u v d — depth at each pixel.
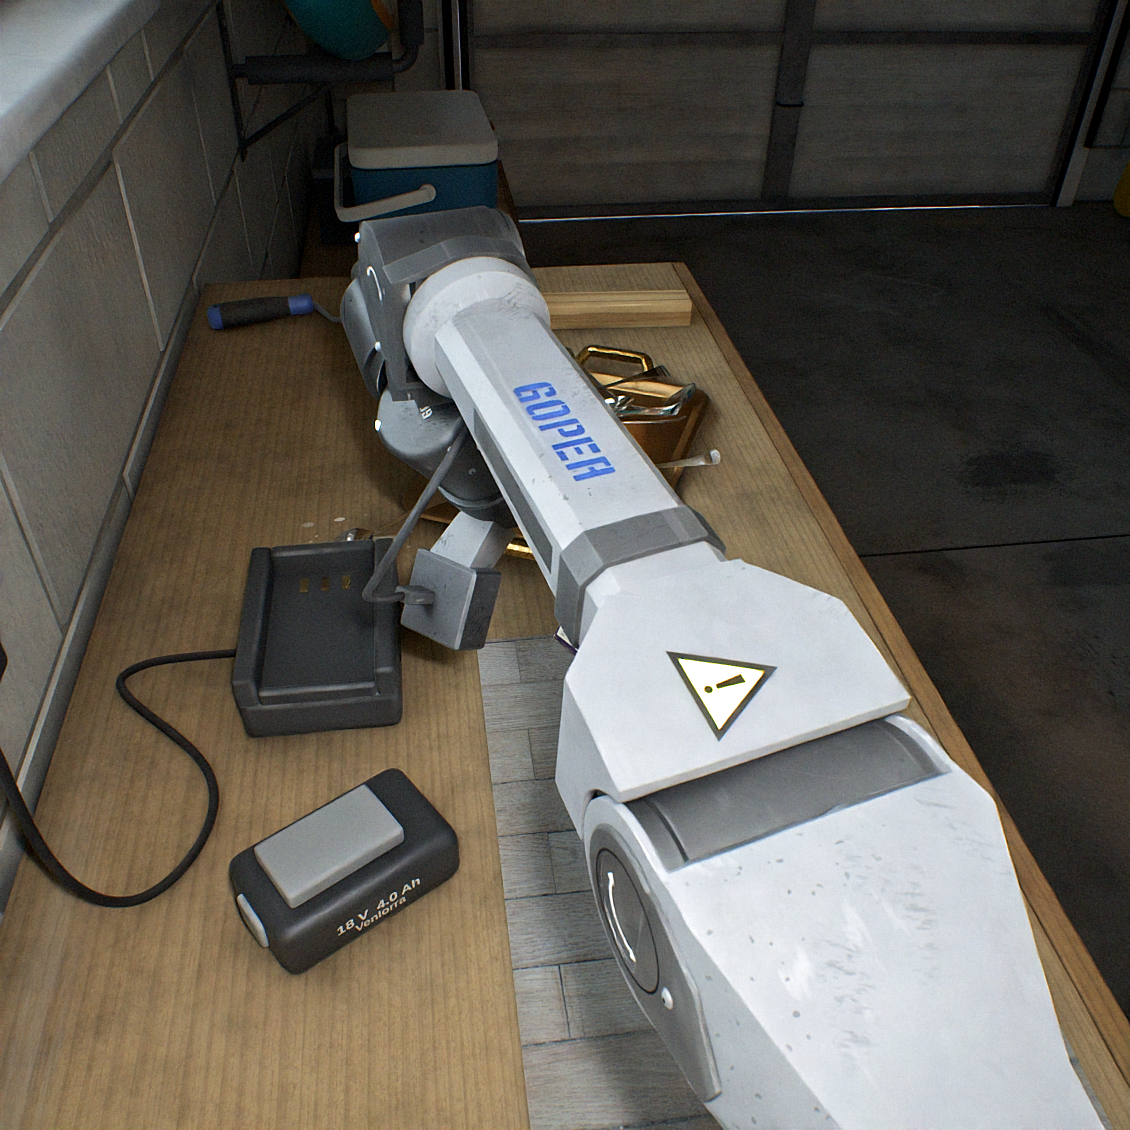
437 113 2.106
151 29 1.138
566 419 0.323
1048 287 3.505
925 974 0.207
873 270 3.590
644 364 1.098
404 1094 0.521
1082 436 2.730
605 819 0.242
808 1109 0.194
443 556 0.515
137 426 0.995
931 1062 0.198
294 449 1.000
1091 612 2.165
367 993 0.564
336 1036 0.545
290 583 0.783
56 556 0.748
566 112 3.703
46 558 0.728
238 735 0.711
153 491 0.941
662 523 0.283
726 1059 0.205
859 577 0.856
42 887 0.613
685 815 0.228
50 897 0.608
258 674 0.690
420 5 1.597
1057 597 2.202
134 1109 0.512
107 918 0.597
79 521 0.802
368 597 0.479
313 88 3.115
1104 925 1.579
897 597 2.196
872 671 0.255
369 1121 0.510
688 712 0.242
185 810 0.660
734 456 1.000
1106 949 1.547
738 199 3.995
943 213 4.060
